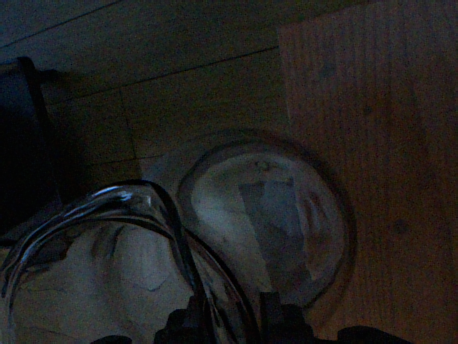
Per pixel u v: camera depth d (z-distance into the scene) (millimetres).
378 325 499
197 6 1308
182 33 1360
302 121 466
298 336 171
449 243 433
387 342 161
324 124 455
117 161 1667
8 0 1675
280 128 1304
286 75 458
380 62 411
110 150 1667
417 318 474
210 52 1335
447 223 428
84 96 1643
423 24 384
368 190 455
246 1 1231
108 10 1467
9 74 1599
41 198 1741
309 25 431
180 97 1439
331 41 426
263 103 1304
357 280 494
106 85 1574
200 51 1350
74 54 1601
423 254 449
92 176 1760
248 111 1336
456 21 372
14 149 1724
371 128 434
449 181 415
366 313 502
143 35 1432
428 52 389
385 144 432
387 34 401
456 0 368
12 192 1765
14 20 1693
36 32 1657
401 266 464
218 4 1274
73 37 1578
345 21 414
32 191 1754
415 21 387
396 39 398
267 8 1209
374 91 422
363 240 475
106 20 1484
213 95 1377
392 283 475
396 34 397
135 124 1567
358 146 446
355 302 504
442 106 398
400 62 403
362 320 507
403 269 464
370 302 495
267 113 1308
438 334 468
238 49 1288
